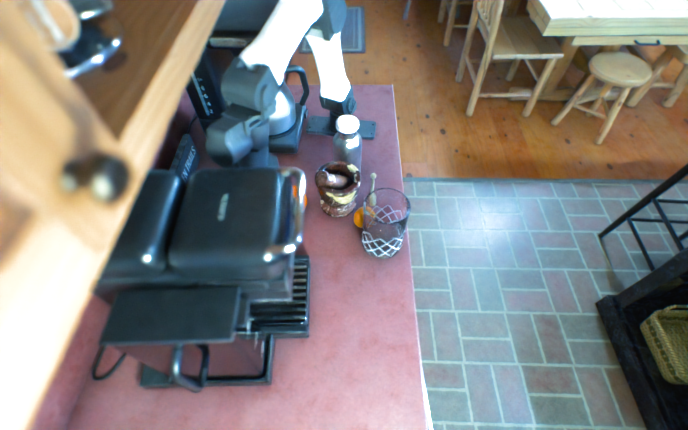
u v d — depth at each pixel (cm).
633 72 197.1
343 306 73.5
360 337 69.8
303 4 60.9
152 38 39.9
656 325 137.5
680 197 201.8
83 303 26.0
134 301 47.4
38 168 19.9
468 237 189.4
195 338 44.3
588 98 227.3
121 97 33.7
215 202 48.7
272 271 46.4
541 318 163.2
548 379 148.2
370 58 291.8
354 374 65.8
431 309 166.8
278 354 68.2
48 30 32.4
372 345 68.8
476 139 233.2
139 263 44.7
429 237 190.0
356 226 85.1
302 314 71.1
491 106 252.5
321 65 80.9
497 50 211.9
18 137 18.7
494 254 183.1
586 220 194.1
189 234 45.7
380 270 78.1
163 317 46.0
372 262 79.3
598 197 203.1
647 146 225.9
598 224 192.4
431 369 151.5
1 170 17.8
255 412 62.6
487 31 224.9
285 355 68.1
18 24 20.7
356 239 83.0
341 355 67.9
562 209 198.7
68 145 22.0
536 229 191.4
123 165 22.3
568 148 226.5
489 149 227.5
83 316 65.5
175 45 39.2
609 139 230.4
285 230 48.4
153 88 34.9
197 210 48.0
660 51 288.3
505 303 167.7
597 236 188.0
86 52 37.0
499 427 138.6
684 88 259.6
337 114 98.8
